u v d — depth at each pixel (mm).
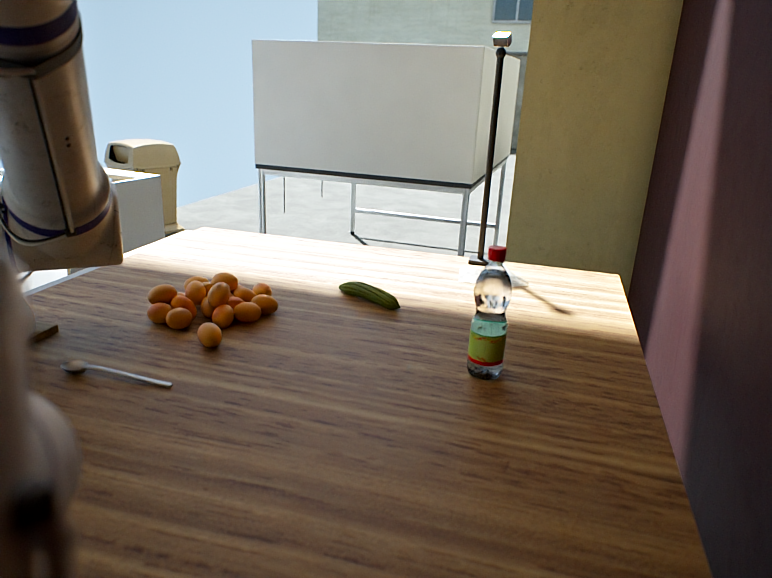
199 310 1311
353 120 3252
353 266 1665
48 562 188
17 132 775
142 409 922
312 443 857
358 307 1370
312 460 819
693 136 1600
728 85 1300
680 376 1358
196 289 1271
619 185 2362
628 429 929
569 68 2290
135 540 666
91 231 1024
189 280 1380
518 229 2529
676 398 1367
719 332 1104
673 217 1720
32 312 1138
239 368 1063
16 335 186
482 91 3056
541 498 765
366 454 837
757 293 931
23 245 1022
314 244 1863
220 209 5854
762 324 890
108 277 1488
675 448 1309
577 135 2352
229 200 6280
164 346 1134
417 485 778
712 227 1263
